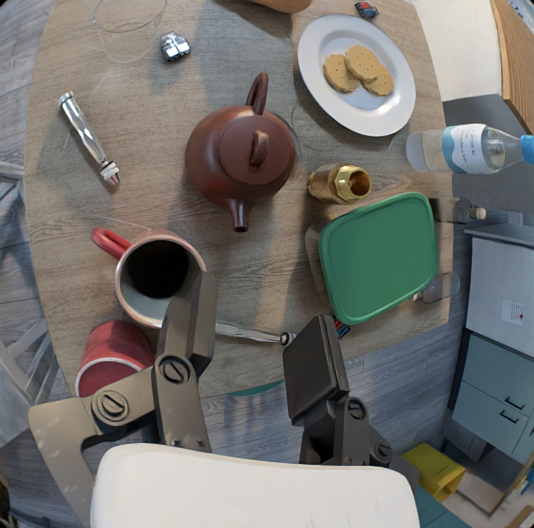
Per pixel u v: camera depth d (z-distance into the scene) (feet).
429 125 1.465
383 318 1.555
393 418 5.300
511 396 4.045
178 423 0.256
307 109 1.240
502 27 1.492
